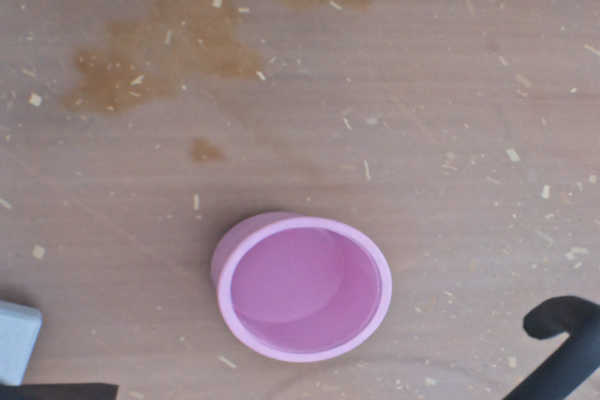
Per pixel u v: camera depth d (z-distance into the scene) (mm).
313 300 414
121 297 397
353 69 402
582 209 437
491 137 421
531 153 427
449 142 417
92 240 390
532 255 436
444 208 422
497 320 437
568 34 421
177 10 381
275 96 397
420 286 426
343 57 400
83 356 397
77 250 389
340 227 367
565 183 433
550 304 119
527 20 415
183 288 402
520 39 416
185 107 389
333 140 406
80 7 372
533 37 417
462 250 428
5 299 386
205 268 403
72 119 379
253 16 389
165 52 383
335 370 424
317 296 414
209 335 408
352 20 398
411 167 415
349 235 368
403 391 433
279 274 408
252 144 398
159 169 391
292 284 410
